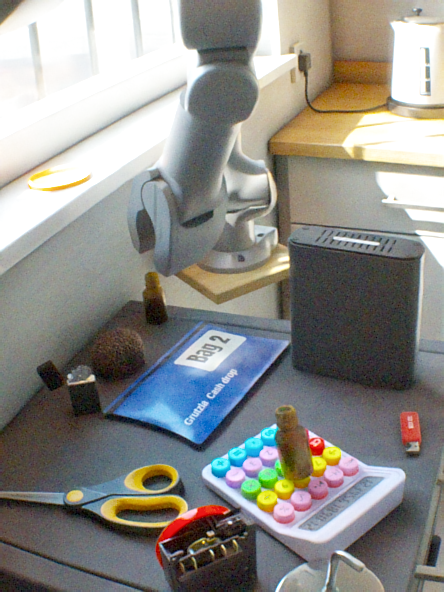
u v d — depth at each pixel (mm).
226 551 498
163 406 724
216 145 674
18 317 747
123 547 574
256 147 1377
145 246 815
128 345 789
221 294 923
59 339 826
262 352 802
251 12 563
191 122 657
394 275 675
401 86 1520
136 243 807
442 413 692
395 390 735
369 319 711
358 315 715
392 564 530
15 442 709
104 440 704
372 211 1429
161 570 549
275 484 600
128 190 937
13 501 630
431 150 1307
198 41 582
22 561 563
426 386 735
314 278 721
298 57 1532
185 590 502
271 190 944
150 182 727
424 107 1505
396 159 1337
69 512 615
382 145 1349
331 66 1867
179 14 564
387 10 1755
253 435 694
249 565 523
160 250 767
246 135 1319
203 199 732
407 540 551
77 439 708
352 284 702
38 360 790
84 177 812
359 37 1822
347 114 1571
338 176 1423
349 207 1445
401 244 692
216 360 785
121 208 926
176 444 691
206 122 650
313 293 729
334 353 751
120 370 790
